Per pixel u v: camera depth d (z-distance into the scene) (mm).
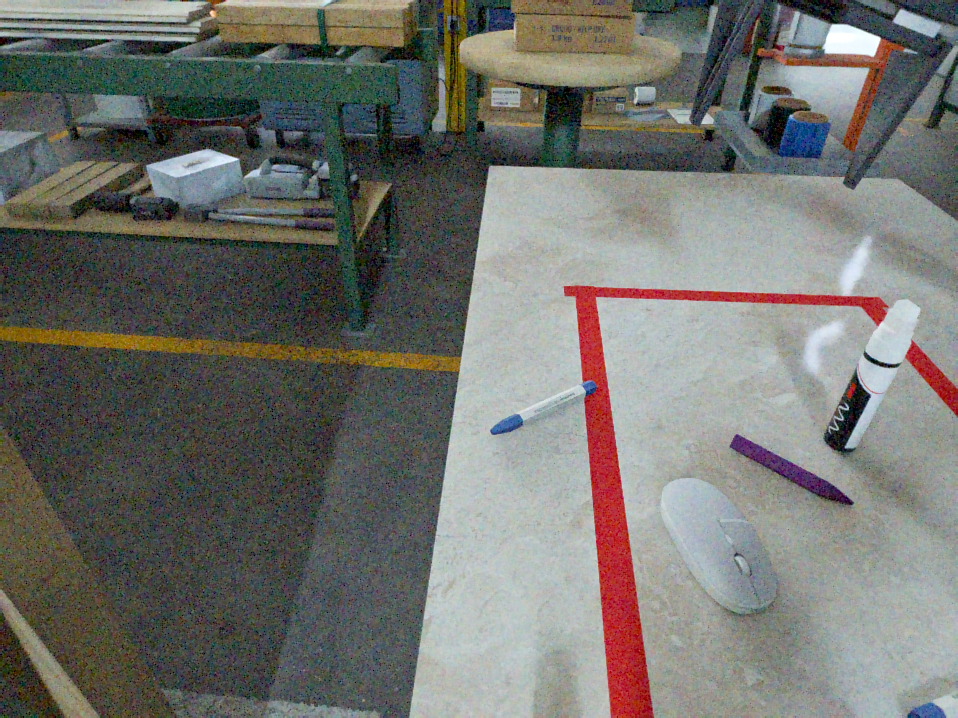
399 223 2643
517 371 623
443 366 1811
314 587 1215
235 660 1095
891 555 447
